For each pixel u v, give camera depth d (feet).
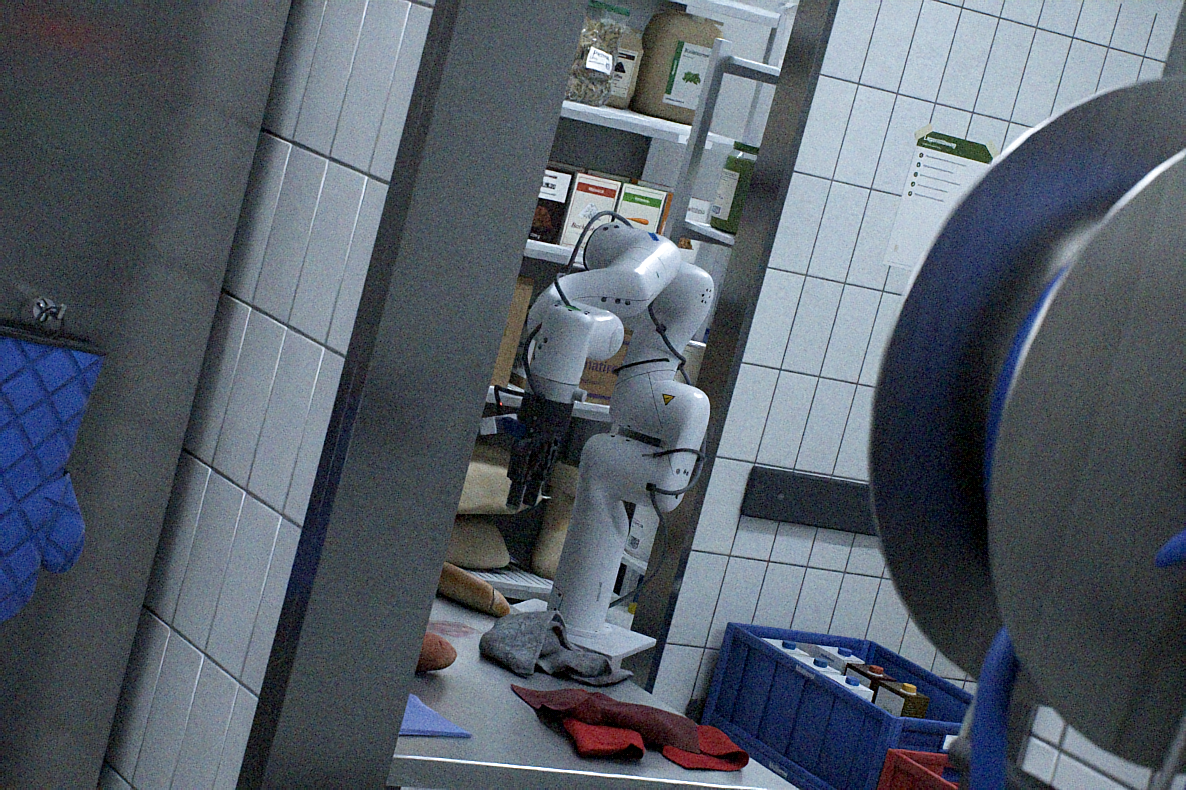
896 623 22.125
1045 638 6.123
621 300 15.005
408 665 11.682
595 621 15.768
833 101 20.721
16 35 11.539
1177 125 6.505
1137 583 6.211
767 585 21.453
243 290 12.282
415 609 11.636
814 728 20.266
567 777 12.473
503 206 11.395
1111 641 6.214
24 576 11.943
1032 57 21.477
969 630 6.562
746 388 20.945
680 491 15.566
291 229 12.008
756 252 20.771
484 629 14.624
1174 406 6.143
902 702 20.687
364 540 11.448
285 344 11.907
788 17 21.996
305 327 11.787
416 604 11.633
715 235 22.081
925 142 21.190
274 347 11.980
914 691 20.743
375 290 11.325
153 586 12.567
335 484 11.358
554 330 14.341
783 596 21.548
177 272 12.104
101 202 11.871
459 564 27.034
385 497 11.448
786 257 20.844
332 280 11.659
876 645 21.820
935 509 6.433
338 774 11.644
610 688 14.097
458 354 11.455
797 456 21.308
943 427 6.390
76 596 12.231
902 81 20.968
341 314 11.558
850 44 20.676
